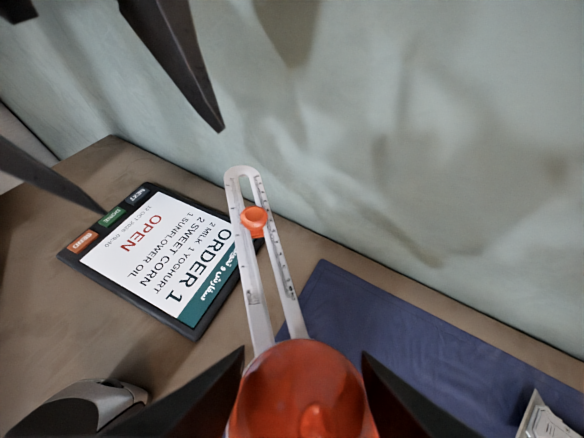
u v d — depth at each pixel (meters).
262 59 0.217
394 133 0.204
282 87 0.227
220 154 0.361
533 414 0.236
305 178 0.302
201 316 0.284
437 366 0.269
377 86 0.184
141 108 0.383
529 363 0.274
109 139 0.498
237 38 0.215
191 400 0.071
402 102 0.183
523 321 0.285
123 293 0.299
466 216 0.225
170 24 0.100
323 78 0.201
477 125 0.170
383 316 0.300
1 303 0.301
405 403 0.072
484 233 0.228
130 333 0.283
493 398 0.253
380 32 0.160
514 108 0.153
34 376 0.257
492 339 0.288
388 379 0.085
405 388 0.080
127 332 0.284
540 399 0.244
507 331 0.293
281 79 0.222
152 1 0.098
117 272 0.314
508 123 0.160
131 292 0.299
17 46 0.451
